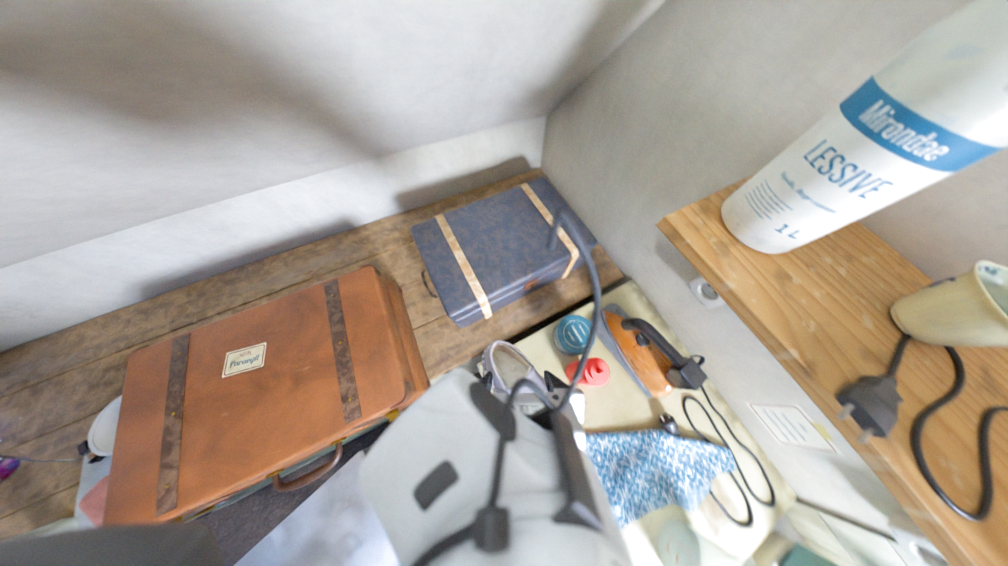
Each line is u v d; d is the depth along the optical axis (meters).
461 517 0.082
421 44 0.283
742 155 0.350
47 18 0.135
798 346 0.191
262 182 0.503
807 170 0.171
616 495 0.463
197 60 0.201
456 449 0.090
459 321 0.550
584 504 0.076
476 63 0.359
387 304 0.515
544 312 0.665
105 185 0.312
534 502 0.080
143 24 0.160
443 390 0.097
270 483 1.054
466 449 0.089
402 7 0.226
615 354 0.595
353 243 0.725
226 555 0.933
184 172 0.358
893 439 0.162
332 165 0.553
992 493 0.145
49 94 0.176
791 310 0.207
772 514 0.471
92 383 0.507
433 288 0.675
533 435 0.106
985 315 0.154
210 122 0.279
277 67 0.241
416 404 0.099
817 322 0.203
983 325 0.156
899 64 0.126
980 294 0.155
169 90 0.218
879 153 0.138
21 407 0.473
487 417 0.095
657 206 0.527
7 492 0.410
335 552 0.441
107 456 0.449
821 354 0.189
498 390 0.269
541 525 0.072
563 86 0.566
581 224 0.630
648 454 0.494
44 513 0.403
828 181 0.163
